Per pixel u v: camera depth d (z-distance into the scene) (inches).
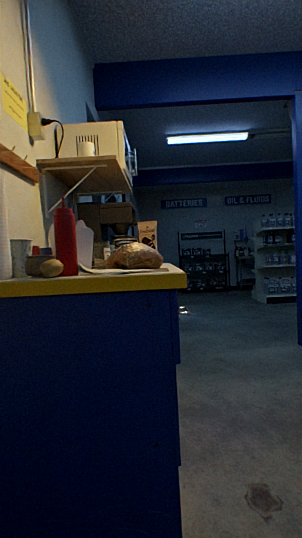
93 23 95.53
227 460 56.36
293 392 82.22
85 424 30.10
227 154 227.10
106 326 29.45
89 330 29.49
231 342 132.13
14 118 48.64
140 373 29.72
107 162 58.25
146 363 29.66
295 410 72.86
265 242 230.31
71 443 30.24
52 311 29.40
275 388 85.20
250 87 114.93
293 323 161.17
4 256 31.98
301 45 111.15
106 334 29.50
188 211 329.93
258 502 46.46
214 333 148.94
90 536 30.85
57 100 71.10
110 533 30.81
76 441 30.22
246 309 209.04
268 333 143.75
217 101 116.99
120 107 117.51
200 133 183.91
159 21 96.21
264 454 57.52
